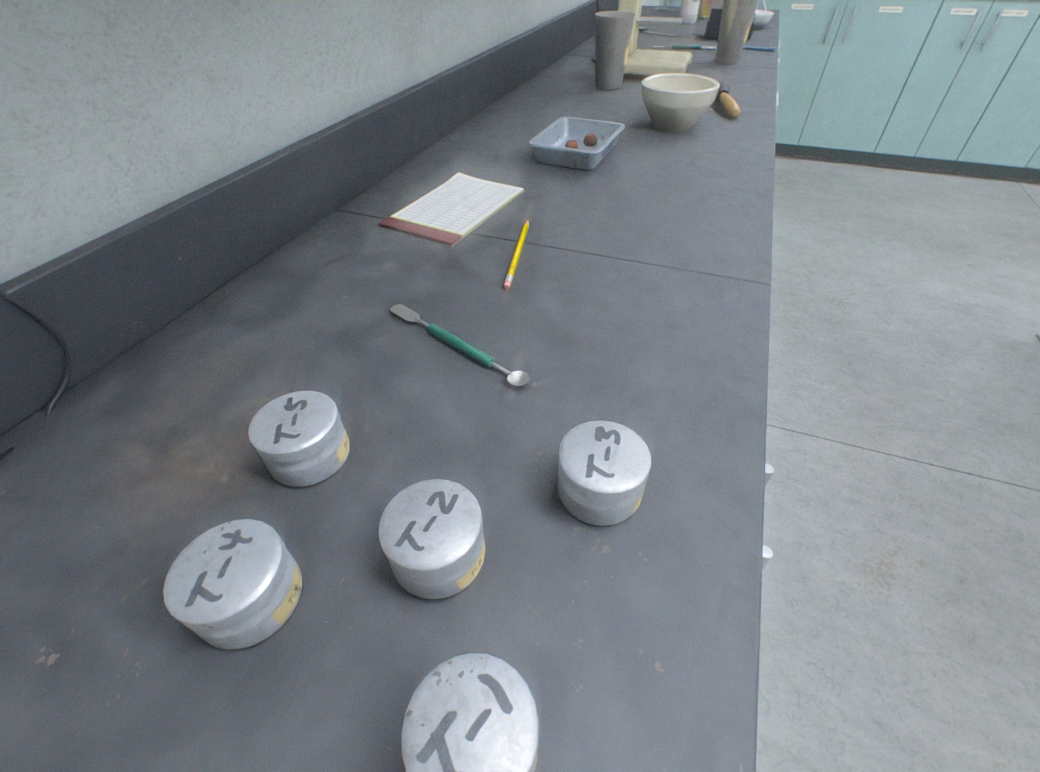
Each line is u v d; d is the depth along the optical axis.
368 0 0.730
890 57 2.805
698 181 0.800
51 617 0.313
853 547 1.310
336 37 0.690
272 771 0.255
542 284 0.585
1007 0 2.513
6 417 0.423
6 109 0.393
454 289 0.580
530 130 0.999
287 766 0.256
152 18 0.473
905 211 2.743
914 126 2.963
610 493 0.321
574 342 0.505
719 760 0.255
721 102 1.067
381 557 0.339
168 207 0.516
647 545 0.343
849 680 1.085
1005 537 1.324
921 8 2.638
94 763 0.258
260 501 0.373
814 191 2.953
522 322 0.531
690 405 0.439
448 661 0.250
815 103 3.062
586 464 0.336
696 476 0.384
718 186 0.784
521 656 0.293
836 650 1.129
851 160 3.259
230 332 0.526
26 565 0.338
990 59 2.669
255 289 0.586
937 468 1.489
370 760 0.258
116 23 0.448
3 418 0.421
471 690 0.239
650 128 0.998
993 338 1.931
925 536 1.329
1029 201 2.812
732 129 0.986
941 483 1.450
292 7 0.613
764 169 0.832
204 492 0.379
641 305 0.551
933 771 0.969
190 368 0.485
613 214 0.717
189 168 0.541
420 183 0.810
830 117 3.080
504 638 0.300
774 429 1.610
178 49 0.502
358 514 0.364
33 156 0.415
